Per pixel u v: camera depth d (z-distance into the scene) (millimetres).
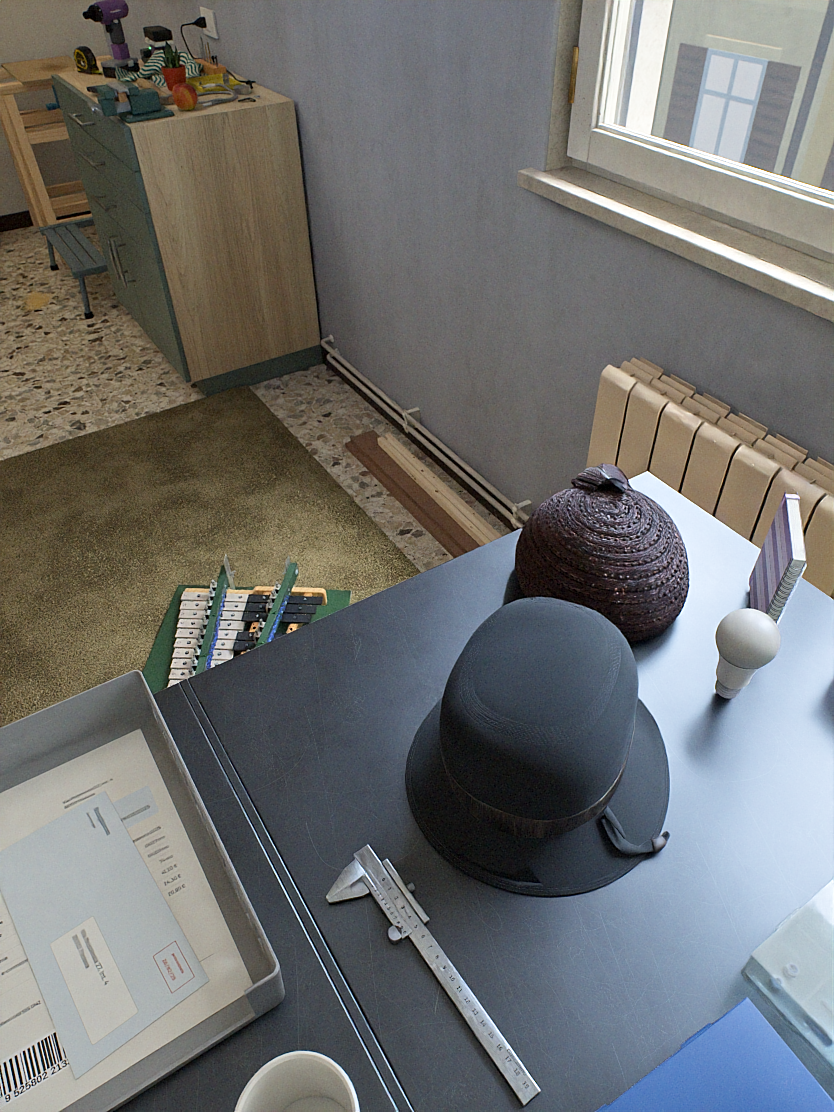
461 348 2100
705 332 1387
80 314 3296
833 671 857
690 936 653
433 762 751
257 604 1910
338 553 2140
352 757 787
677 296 1410
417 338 2285
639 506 873
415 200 2020
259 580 2067
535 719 624
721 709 822
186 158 2284
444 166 1859
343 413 2689
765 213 1234
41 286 3514
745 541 1017
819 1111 521
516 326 1854
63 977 633
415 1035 603
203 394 2798
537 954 645
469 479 2241
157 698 845
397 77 1885
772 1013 610
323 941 655
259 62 2485
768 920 662
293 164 2462
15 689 1813
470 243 1886
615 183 1522
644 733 778
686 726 807
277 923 667
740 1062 543
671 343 1464
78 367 2959
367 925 664
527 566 911
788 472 1218
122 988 626
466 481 2248
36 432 2634
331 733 808
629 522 857
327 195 2430
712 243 1291
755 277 1221
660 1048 593
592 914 668
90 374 2918
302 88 2308
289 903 679
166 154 2249
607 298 1562
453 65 1694
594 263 1556
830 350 1198
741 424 1335
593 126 1470
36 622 1971
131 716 820
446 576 978
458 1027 606
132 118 2184
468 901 678
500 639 686
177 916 668
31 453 2521
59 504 2321
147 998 620
